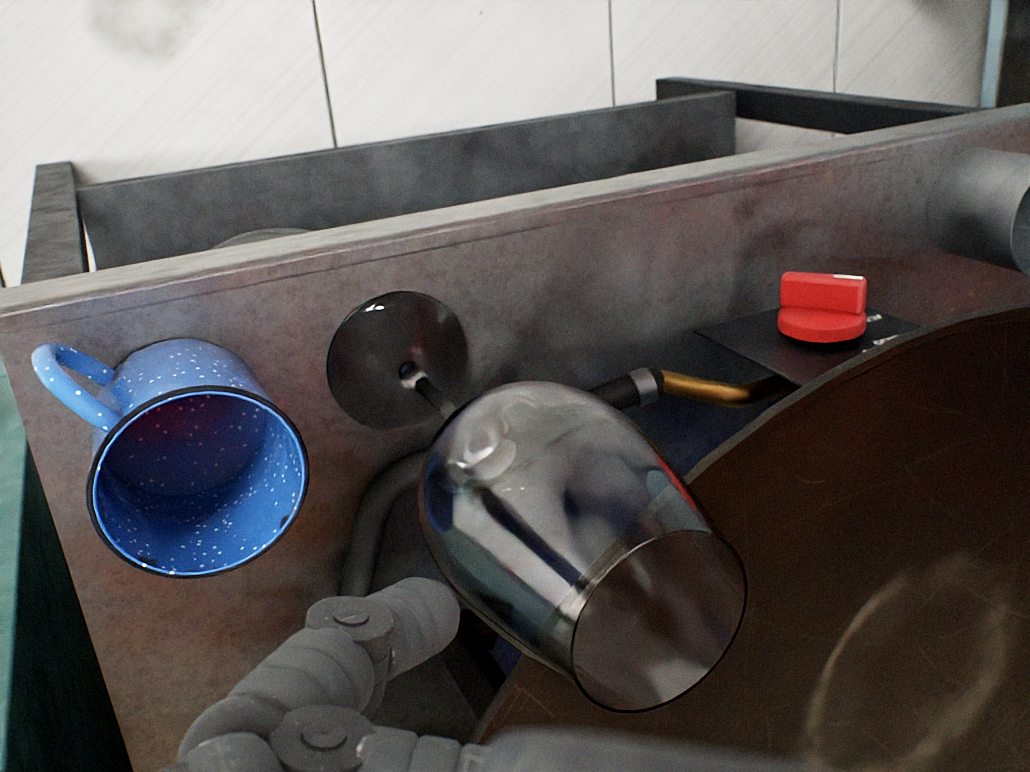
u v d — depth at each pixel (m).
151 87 0.903
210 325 0.402
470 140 0.891
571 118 0.929
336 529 0.461
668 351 0.515
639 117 0.962
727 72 1.178
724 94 0.997
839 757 0.457
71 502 0.401
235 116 0.944
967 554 0.449
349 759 0.136
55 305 0.373
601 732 0.379
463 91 1.038
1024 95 1.163
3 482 0.626
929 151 0.551
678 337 0.515
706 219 0.497
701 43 1.149
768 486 0.375
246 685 0.149
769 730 0.426
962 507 0.435
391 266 0.429
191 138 0.933
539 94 1.078
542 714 0.361
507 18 1.033
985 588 0.465
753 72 1.195
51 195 0.726
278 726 0.140
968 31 1.328
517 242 0.453
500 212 0.448
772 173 0.506
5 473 0.638
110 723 0.865
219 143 0.946
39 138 0.876
